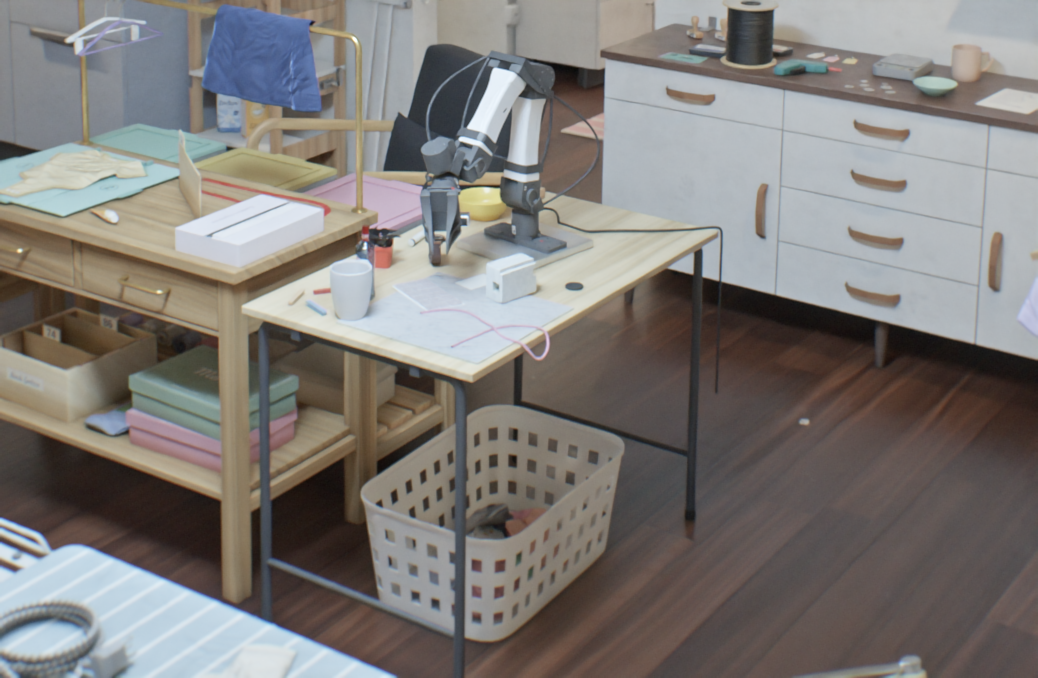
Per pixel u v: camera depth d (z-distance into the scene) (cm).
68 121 661.9
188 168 410.6
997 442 470.7
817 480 448.1
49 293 469.3
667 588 397.9
